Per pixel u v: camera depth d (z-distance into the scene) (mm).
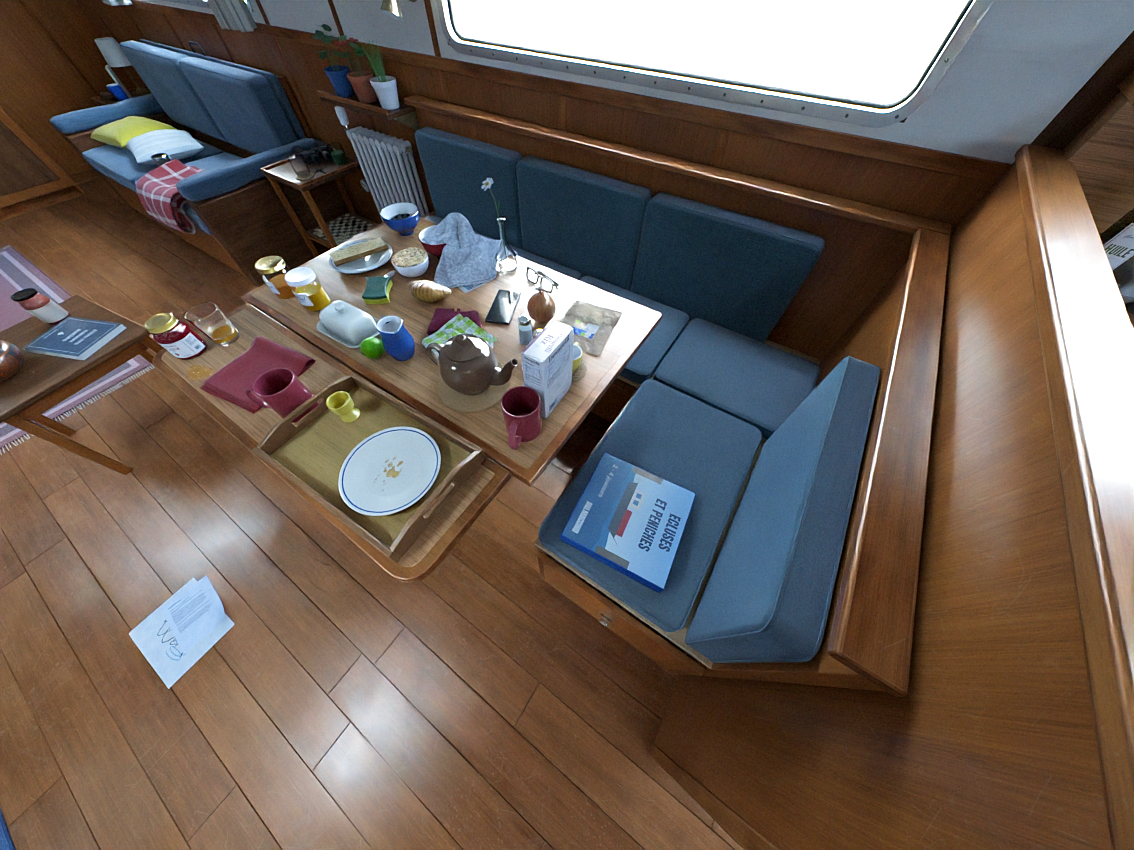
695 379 1251
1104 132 715
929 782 336
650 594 861
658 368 1291
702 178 1153
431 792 991
